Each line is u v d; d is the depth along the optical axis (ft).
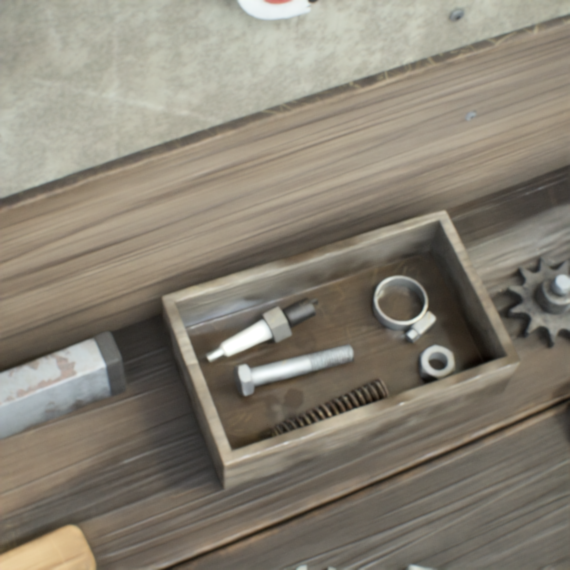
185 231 2.341
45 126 1.884
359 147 2.351
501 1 2.135
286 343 2.566
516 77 2.376
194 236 2.373
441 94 2.309
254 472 2.388
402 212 2.685
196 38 1.860
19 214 2.042
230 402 2.493
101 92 1.873
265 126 2.141
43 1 1.638
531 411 2.546
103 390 2.461
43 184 2.038
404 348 2.575
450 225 2.567
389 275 2.661
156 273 2.436
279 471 2.444
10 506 2.380
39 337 2.454
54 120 1.881
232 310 2.581
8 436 2.453
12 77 1.747
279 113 2.136
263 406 2.493
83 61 1.789
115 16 1.732
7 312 2.310
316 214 2.516
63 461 2.434
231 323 2.582
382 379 2.537
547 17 2.250
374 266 2.658
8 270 2.181
